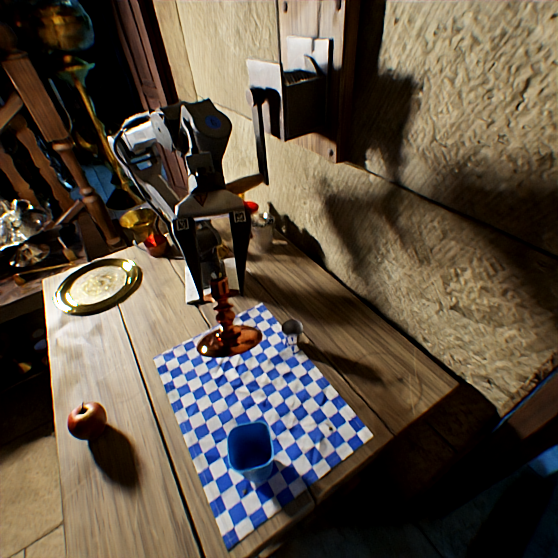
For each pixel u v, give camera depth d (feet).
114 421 1.909
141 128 1.950
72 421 1.727
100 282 2.871
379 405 1.853
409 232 1.853
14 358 4.802
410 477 3.250
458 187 1.487
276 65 1.591
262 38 2.260
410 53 1.420
